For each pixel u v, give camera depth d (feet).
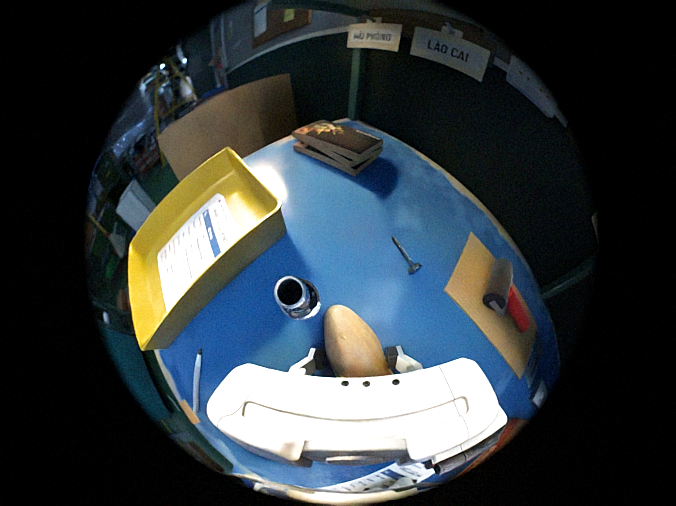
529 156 0.449
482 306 0.616
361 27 0.419
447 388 0.203
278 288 0.383
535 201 0.563
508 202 0.815
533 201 0.582
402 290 0.674
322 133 0.959
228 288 0.627
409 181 1.008
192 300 0.460
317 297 0.480
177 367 0.365
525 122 0.321
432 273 0.715
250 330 0.556
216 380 0.407
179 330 0.448
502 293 0.496
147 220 0.541
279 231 0.695
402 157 1.149
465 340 0.552
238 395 0.200
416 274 0.710
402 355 0.392
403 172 1.050
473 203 0.988
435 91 0.749
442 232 0.831
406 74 0.788
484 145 0.750
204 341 0.489
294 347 0.545
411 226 0.833
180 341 0.449
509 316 0.568
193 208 0.825
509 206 0.821
